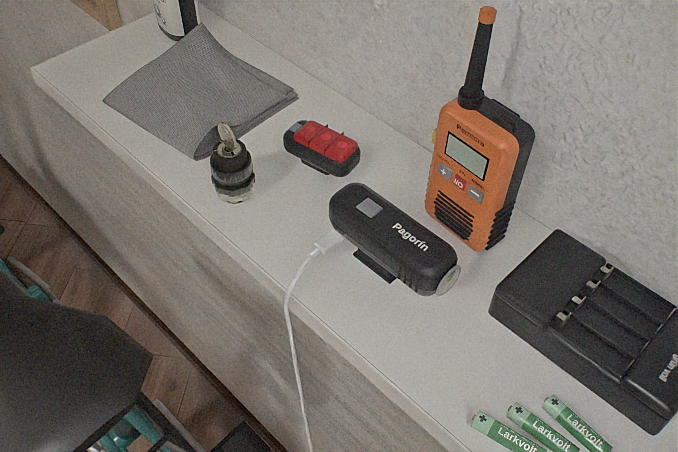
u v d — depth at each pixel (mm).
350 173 534
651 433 391
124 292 1731
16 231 1869
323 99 594
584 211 469
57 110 1306
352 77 577
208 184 523
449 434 394
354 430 1062
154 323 1669
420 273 422
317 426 1192
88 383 592
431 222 502
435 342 435
